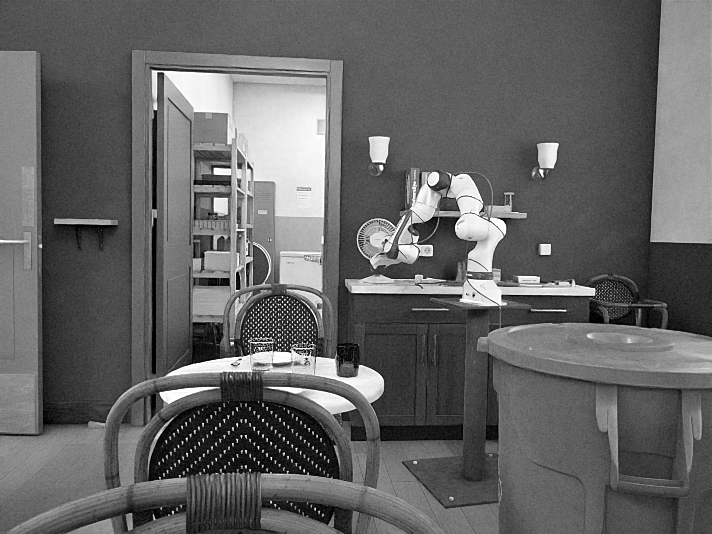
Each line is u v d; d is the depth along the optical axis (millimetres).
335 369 1761
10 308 3246
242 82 8459
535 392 1459
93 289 3483
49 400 3493
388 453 3142
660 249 3688
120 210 3474
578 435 1384
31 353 3256
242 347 2303
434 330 3262
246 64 3436
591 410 1364
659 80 3726
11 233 3224
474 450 2779
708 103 3275
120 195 3470
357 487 518
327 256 3541
